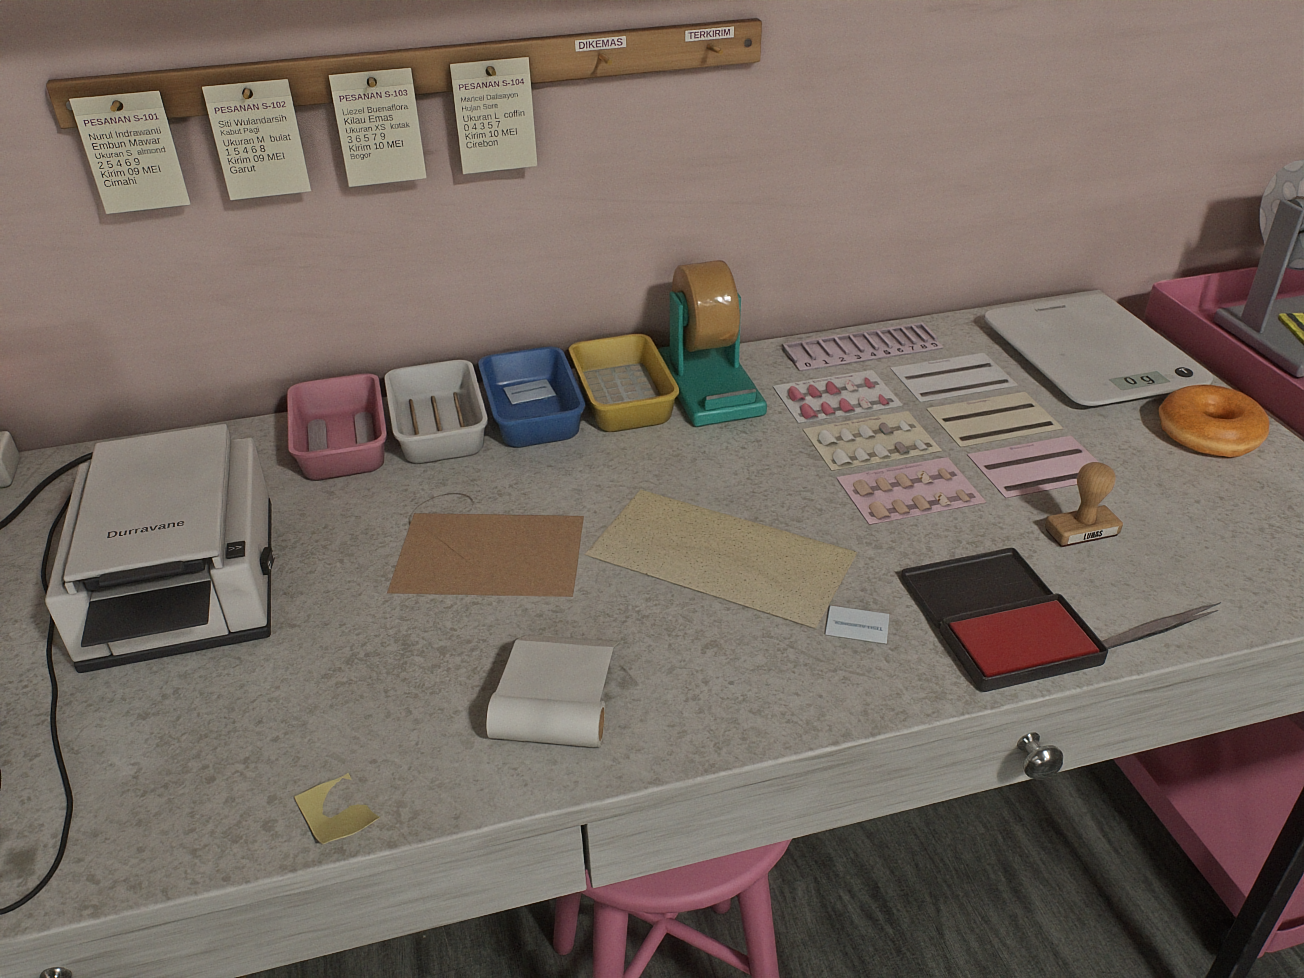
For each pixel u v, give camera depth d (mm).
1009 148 1271
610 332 1269
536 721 804
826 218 1259
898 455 1115
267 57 1010
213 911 737
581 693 820
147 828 768
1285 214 1251
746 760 808
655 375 1215
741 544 1005
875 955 1497
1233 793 1612
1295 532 1009
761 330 1323
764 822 888
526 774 801
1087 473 967
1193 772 1643
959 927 1528
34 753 824
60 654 907
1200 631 908
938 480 1080
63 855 752
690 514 1041
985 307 1372
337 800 785
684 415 1184
